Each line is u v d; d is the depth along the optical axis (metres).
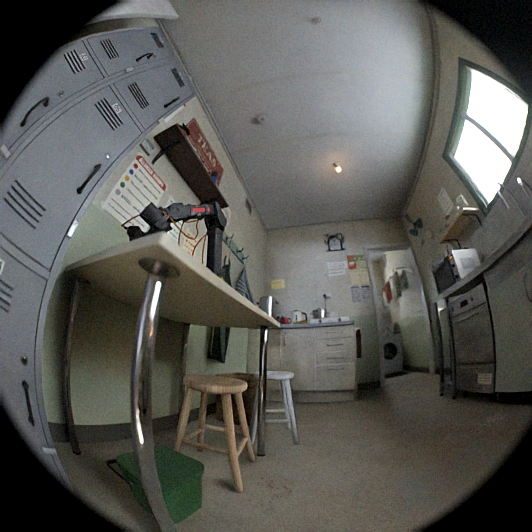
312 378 1.711
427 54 0.467
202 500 0.210
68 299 0.408
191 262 0.322
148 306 0.269
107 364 0.519
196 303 0.556
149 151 0.814
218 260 0.764
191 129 1.222
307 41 0.780
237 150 1.974
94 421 0.321
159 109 0.504
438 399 0.827
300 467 0.480
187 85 0.641
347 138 1.741
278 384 1.763
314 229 3.180
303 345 1.900
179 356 1.000
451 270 1.080
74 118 0.177
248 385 1.106
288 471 0.452
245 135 1.791
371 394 1.601
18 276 0.112
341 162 2.062
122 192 0.689
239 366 1.780
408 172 1.990
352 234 2.947
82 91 0.150
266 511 0.197
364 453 0.506
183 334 0.992
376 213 2.850
